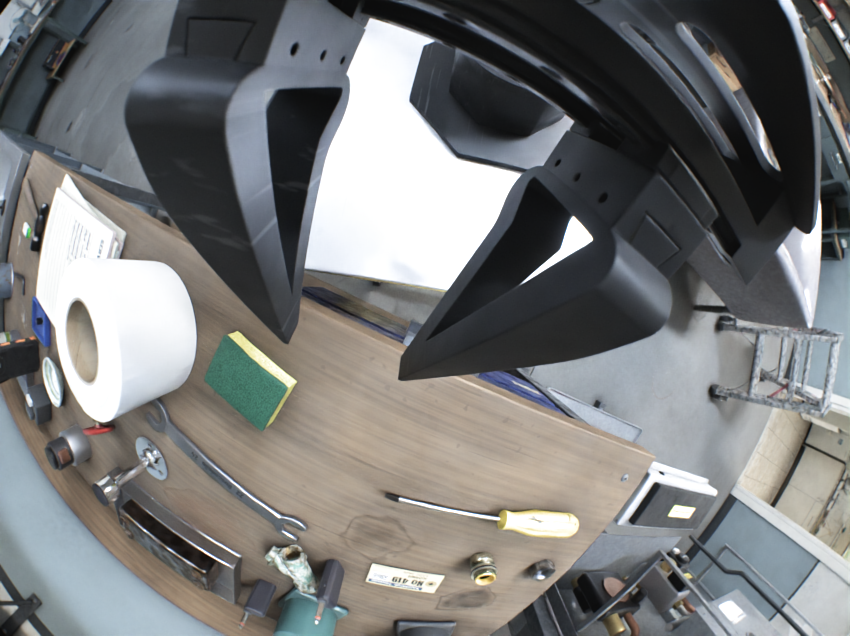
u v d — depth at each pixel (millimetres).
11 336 196
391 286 1117
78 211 194
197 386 251
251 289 56
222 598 286
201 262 237
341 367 254
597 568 460
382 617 303
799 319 498
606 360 1187
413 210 268
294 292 78
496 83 186
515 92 188
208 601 262
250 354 233
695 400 1249
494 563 291
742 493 1278
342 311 407
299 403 257
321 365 253
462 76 206
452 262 275
